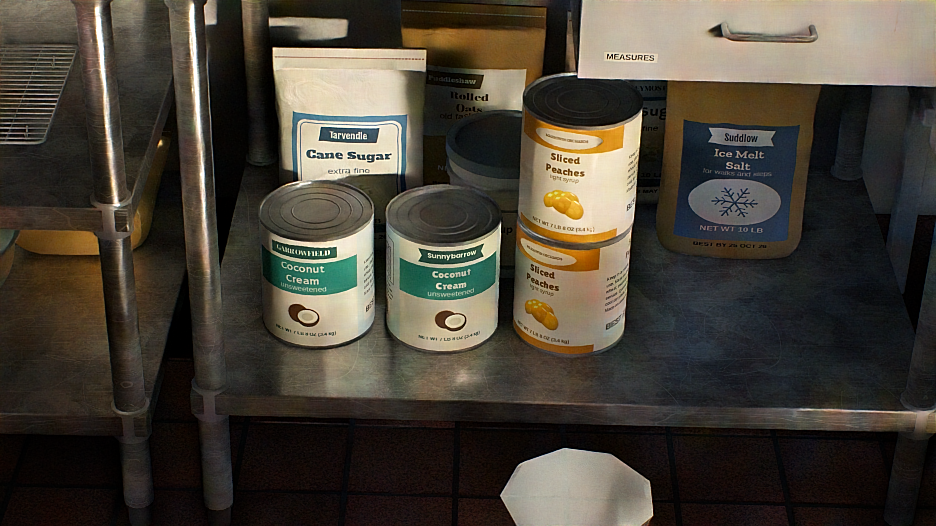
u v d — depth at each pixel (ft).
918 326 7.897
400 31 9.671
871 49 7.173
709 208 8.896
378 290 8.782
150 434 8.256
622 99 7.968
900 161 9.961
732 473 8.927
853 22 7.115
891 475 8.330
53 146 8.006
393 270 8.254
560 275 8.127
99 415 8.134
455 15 9.141
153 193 9.355
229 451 8.301
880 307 8.742
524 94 7.961
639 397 8.099
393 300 8.338
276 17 9.640
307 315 8.264
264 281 8.339
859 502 8.761
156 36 8.954
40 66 8.513
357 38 9.696
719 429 9.220
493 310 8.396
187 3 7.086
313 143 8.749
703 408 8.055
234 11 9.626
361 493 8.760
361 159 8.773
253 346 8.371
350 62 8.693
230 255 9.020
